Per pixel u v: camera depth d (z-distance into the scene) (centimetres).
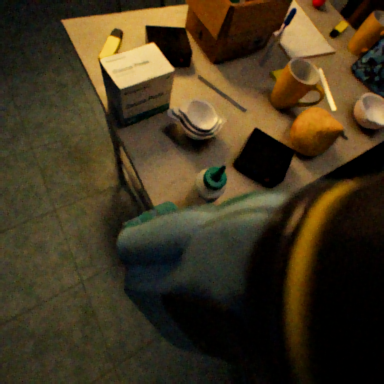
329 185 5.0
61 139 124.5
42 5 158.6
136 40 59.3
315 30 78.2
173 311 8.2
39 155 118.7
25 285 96.6
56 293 97.8
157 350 97.7
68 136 126.0
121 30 57.9
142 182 45.1
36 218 107.2
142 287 9.5
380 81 69.1
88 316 97.1
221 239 6.2
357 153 60.6
